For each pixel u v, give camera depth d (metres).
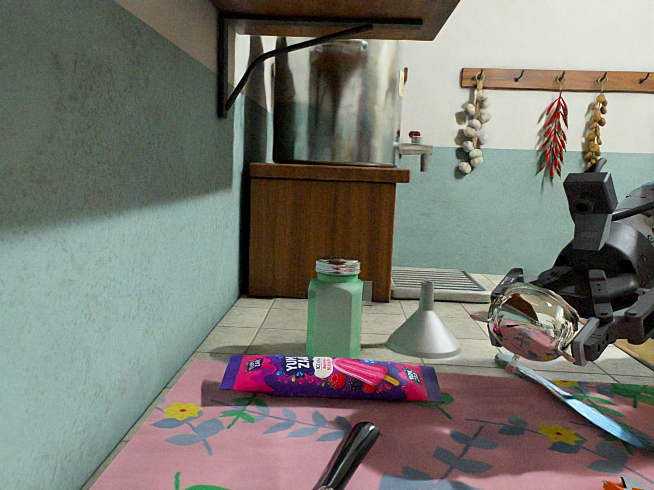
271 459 0.396
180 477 0.370
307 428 0.445
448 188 2.460
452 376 0.569
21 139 0.278
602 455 0.424
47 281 0.308
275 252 0.866
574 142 2.413
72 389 0.342
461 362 0.615
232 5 0.629
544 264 2.491
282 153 0.897
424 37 0.742
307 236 0.861
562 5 2.338
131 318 0.432
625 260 0.487
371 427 0.425
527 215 2.463
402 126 2.432
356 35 0.745
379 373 0.492
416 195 2.470
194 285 0.610
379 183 0.845
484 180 2.449
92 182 0.356
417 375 0.509
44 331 0.307
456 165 2.445
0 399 0.271
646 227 0.522
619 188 2.431
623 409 0.509
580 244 0.491
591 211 0.473
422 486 0.371
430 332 0.637
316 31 0.732
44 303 0.306
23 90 0.278
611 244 0.484
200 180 0.615
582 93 2.383
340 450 0.393
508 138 2.421
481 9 2.352
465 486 0.373
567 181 0.484
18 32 0.273
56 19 0.306
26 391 0.293
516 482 0.381
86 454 0.367
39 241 0.298
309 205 0.854
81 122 0.338
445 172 2.451
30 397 0.297
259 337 0.673
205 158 0.633
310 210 0.855
